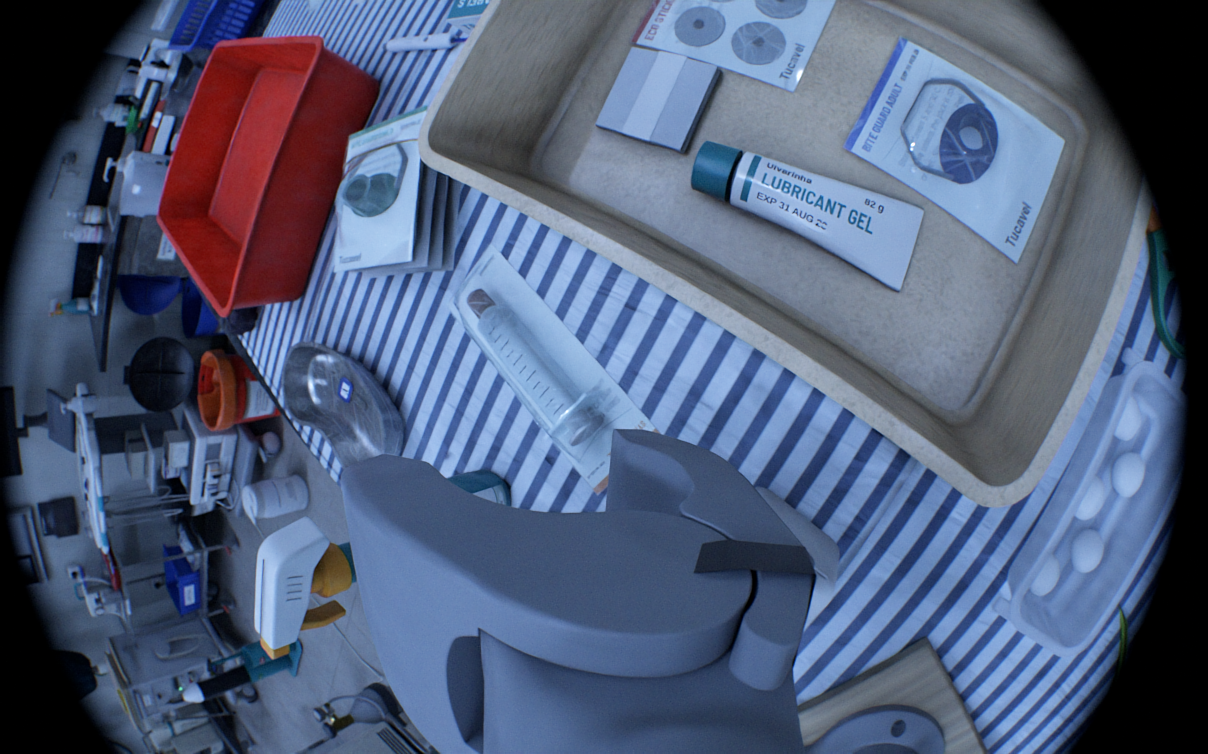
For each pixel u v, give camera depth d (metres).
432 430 0.476
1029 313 0.243
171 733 2.582
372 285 0.506
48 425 1.353
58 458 1.586
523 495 0.433
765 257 0.330
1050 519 0.228
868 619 0.310
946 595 0.283
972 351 0.270
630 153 0.367
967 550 0.277
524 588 0.090
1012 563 0.255
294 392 0.546
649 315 0.374
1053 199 0.228
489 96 0.339
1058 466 0.243
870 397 0.215
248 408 1.754
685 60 0.331
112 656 1.784
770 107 0.317
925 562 0.291
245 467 1.937
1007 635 0.258
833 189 0.288
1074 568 0.233
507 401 0.434
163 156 0.820
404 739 0.958
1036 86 0.217
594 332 0.394
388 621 0.119
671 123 0.341
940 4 0.222
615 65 0.367
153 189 0.688
